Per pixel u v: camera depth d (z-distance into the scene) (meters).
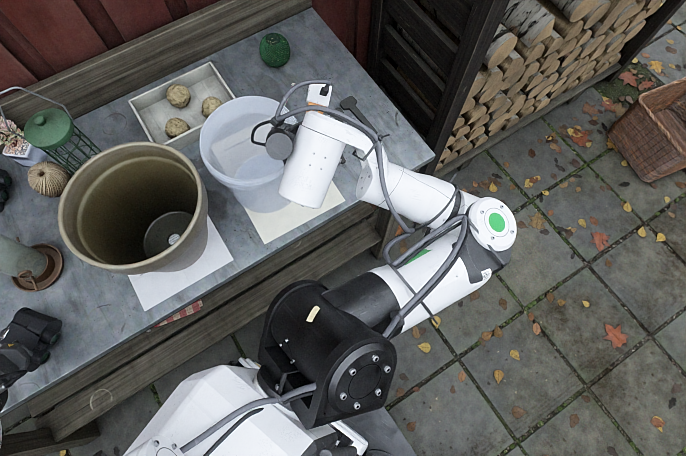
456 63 1.100
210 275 0.886
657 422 1.538
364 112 1.034
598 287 1.724
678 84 1.815
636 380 1.593
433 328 1.665
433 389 1.583
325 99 0.656
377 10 1.298
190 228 0.696
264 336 0.506
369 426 1.384
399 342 1.646
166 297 0.868
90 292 0.873
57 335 0.819
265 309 1.437
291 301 0.488
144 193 0.859
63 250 0.907
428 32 1.165
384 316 0.481
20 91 0.913
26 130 0.777
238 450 0.411
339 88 1.061
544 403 1.565
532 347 1.638
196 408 0.436
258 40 1.119
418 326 1.668
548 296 1.708
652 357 1.623
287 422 0.432
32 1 0.798
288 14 1.135
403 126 1.019
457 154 1.789
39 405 1.328
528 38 1.273
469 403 1.564
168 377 1.601
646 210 1.848
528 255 1.774
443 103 1.250
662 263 1.760
